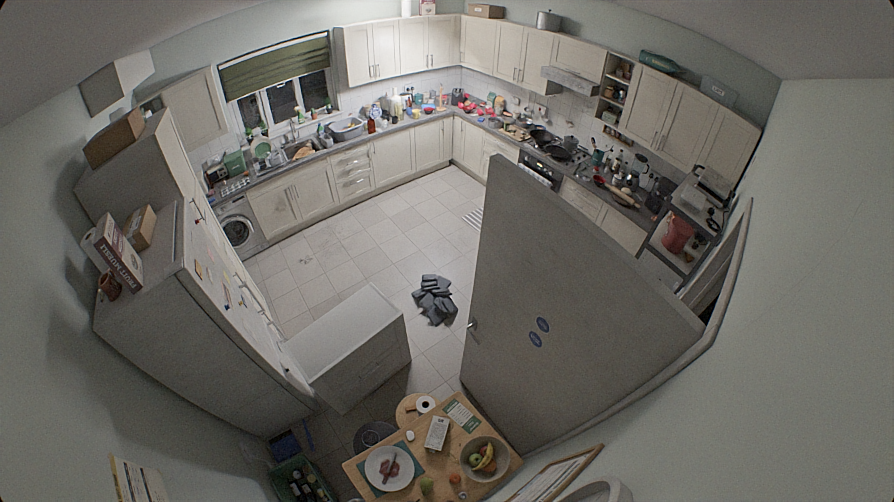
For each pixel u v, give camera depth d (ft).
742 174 5.899
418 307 9.647
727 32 2.198
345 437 6.844
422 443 4.856
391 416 7.335
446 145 13.808
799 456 0.272
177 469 2.556
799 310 0.668
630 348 2.574
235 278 6.129
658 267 6.076
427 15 10.152
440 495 4.206
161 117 3.656
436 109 12.186
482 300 4.956
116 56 2.433
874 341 0.200
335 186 11.480
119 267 2.284
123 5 0.647
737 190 5.407
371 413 7.354
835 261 0.511
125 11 0.759
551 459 3.433
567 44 7.969
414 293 9.808
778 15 0.594
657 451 1.132
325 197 11.503
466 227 12.082
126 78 3.434
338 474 6.144
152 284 2.712
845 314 0.357
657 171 8.588
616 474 1.327
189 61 6.332
